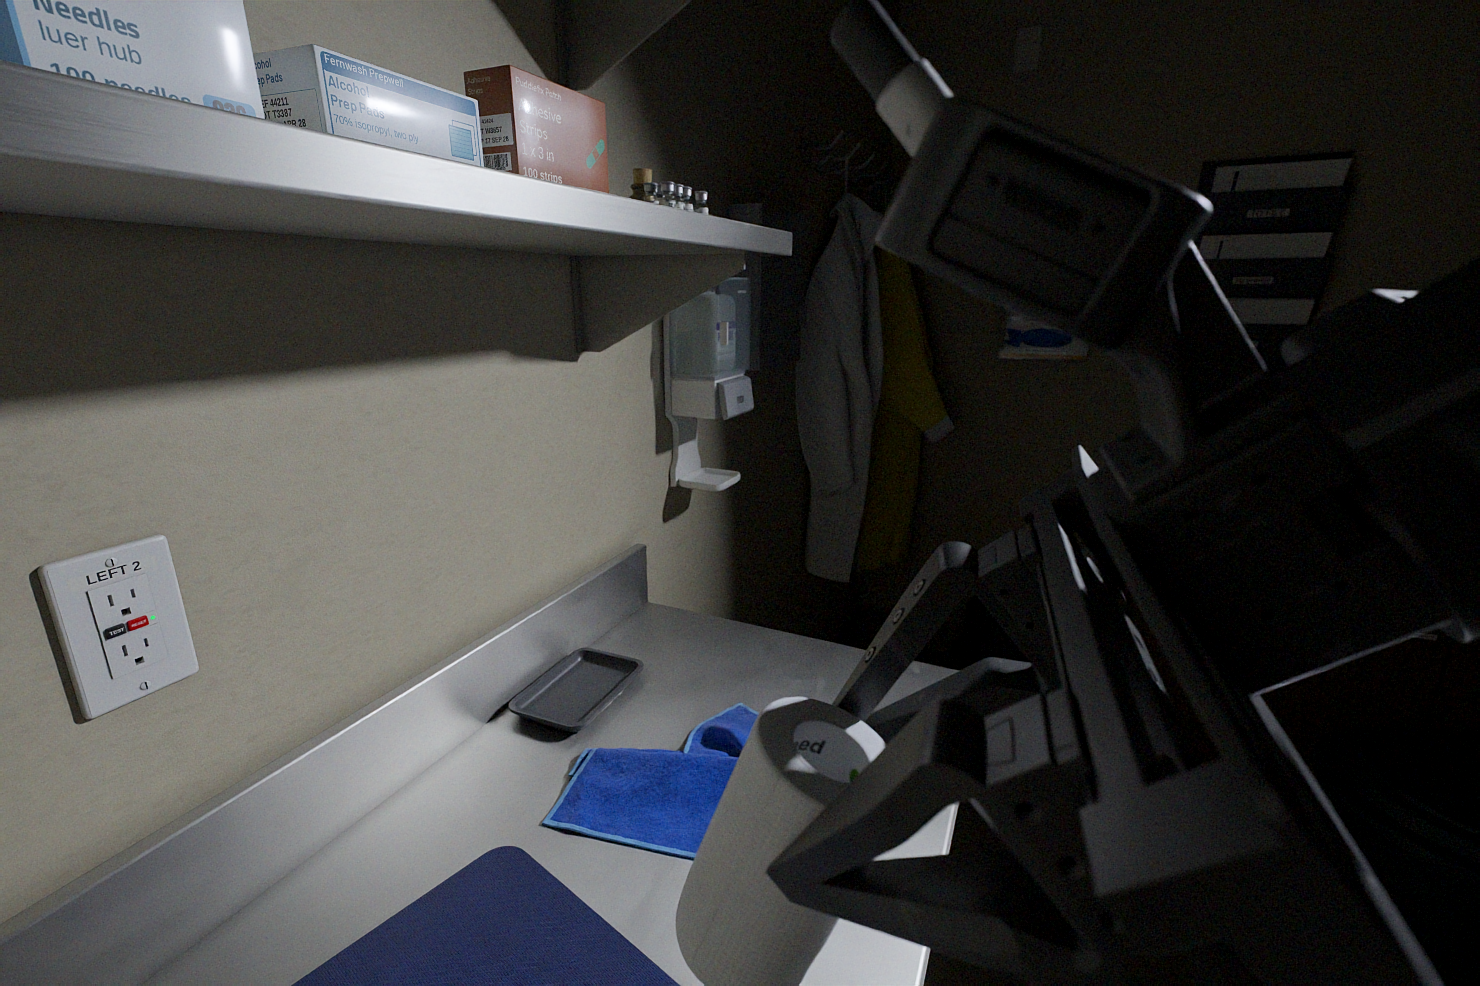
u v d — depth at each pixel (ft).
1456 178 5.757
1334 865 0.262
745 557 5.155
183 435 1.684
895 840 0.425
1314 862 0.255
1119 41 6.420
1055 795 0.370
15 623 1.455
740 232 2.333
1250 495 0.399
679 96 3.510
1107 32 6.439
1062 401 7.399
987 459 7.882
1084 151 0.345
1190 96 6.311
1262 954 0.274
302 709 2.058
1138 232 0.349
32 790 1.518
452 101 1.489
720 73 3.866
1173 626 0.334
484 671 2.602
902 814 0.413
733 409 3.694
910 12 7.054
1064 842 0.377
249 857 1.872
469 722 2.565
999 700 0.647
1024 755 0.382
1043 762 0.367
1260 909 0.268
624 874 1.977
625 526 3.561
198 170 0.881
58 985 1.529
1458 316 0.362
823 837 0.479
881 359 6.022
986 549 0.662
